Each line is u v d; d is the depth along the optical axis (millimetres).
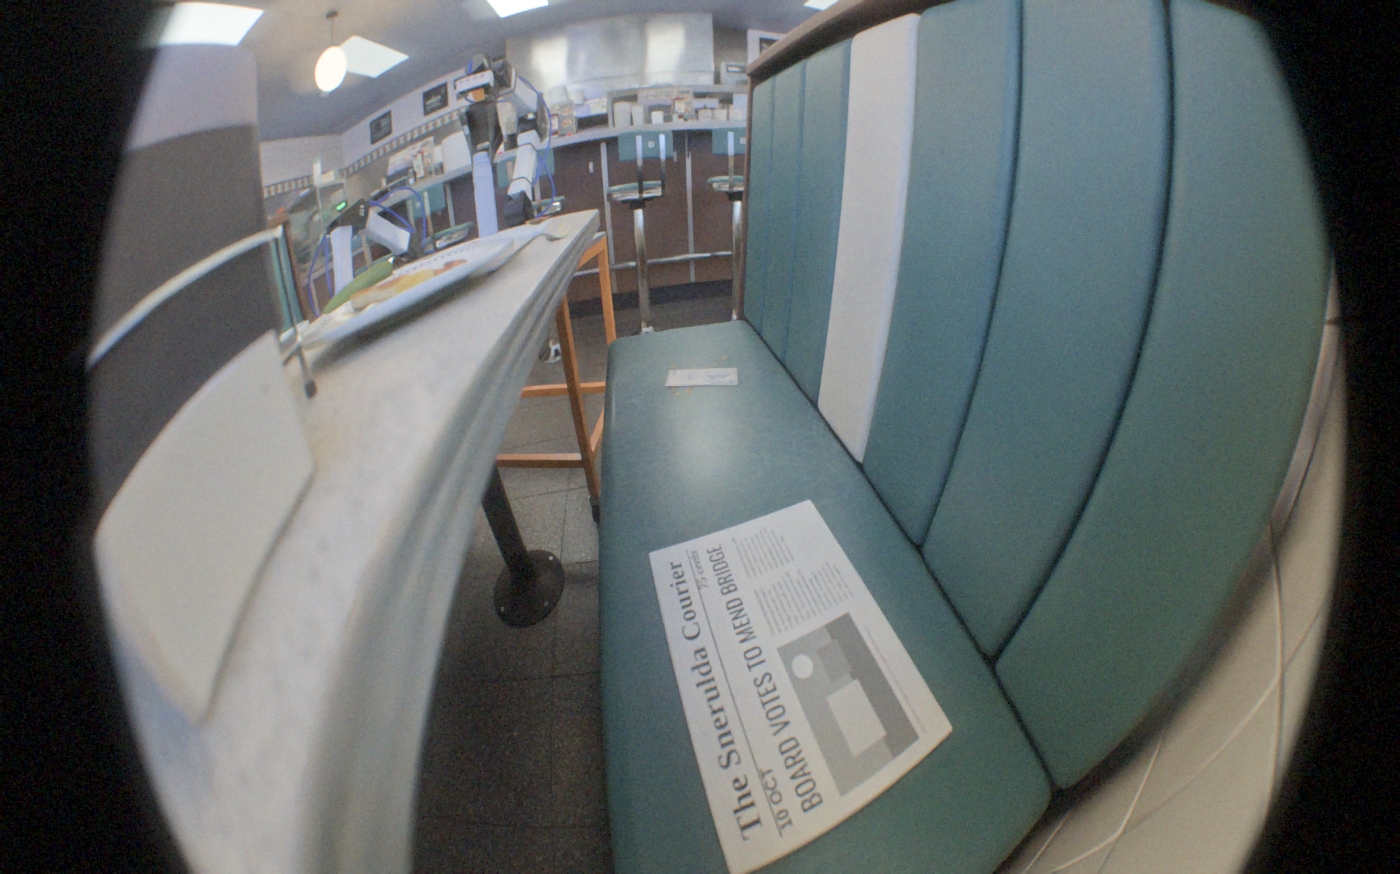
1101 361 167
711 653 341
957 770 224
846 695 297
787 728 280
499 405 159
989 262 272
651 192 1808
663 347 922
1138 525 134
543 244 420
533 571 917
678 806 238
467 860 395
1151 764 77
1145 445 130
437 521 91
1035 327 229
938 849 178
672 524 483
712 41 3884
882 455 475
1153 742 93
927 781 226
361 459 89
